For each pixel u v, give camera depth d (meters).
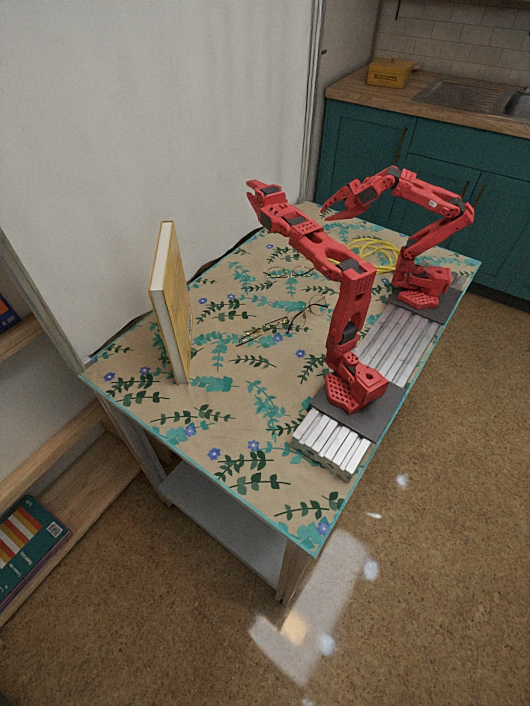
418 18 1.980
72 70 0.542
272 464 0.659
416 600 1.238
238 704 1.073
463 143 1.735
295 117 1.044
